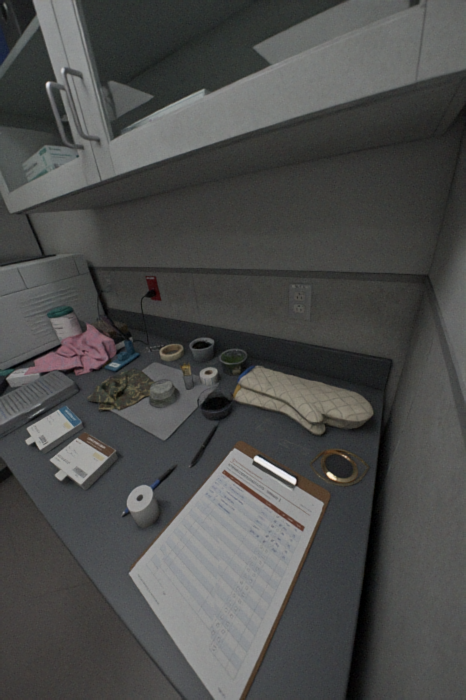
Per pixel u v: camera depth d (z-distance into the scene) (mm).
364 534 397
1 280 977
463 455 195
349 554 376
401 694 195
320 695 263
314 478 492
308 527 413
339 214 580
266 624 316
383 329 637
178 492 500
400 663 215
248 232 731
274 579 357
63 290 1179
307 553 382
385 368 660
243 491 481
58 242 1405
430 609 187
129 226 1010
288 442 576
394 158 481
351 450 537
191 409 709
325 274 657
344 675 273
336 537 398
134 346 1132
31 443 665
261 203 671
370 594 419
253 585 354
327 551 383
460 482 190
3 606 1012
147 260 1041
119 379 881
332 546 388
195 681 283
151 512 440
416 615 210
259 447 574
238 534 416
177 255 933
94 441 610
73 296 1221
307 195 600
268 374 728
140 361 1001
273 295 777
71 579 1079
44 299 1118
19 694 793
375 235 558
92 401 785
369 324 652
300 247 666
